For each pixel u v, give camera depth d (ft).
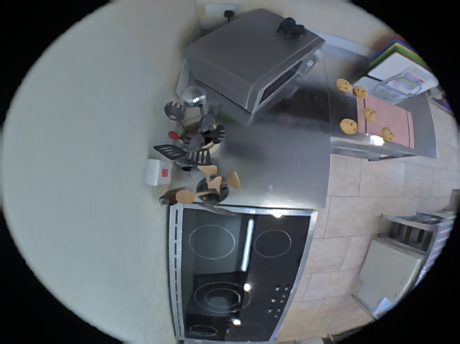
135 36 1.074
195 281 2.610
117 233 1.330
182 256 2.628
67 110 0.711
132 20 0.917
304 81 2.782
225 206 2.661
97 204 1.084
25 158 0.490
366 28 1.926
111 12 0.645
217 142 1.924
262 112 2.758
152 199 2.120
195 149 1.800
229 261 2.626
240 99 2.475
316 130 2.749
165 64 1.858
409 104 2.783
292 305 5.483
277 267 2.621
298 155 2.734
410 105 2.782
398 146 2.745
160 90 1.904
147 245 1.957
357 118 2.760
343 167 5.686
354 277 5.521
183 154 1.956
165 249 2.643
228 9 2.114
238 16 2.395
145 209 1.925
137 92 1.425
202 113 1.993
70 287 0.638
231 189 2.716
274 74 1.913
